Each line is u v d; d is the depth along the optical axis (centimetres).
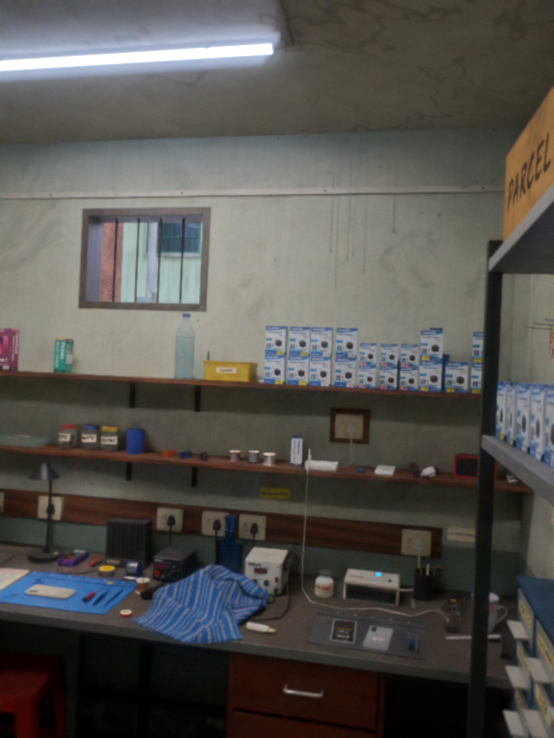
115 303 268.5
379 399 245.8
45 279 275.8
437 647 187.8
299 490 251.7
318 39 180.6
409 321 243.9
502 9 162.1
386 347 225.9
